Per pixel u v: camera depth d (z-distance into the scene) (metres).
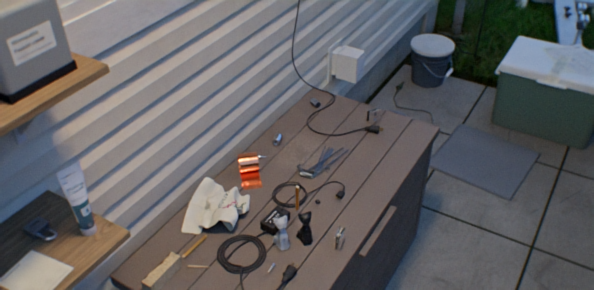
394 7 3.161
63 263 1.214
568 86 2.766
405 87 3.425
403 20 3.401
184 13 1.652
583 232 2.469
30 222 1.284
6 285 1.168
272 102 2.297
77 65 1.121
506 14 3.996
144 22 1.506
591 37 3.537
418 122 2.131
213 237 1.678
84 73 1.096
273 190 1.834
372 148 2.009
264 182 1.870
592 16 3.969
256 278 1.556
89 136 1.471
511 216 2.551
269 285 1.536
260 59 2.110
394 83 3.463
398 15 3.266
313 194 1.822
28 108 1.001
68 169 1.175
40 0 0.992
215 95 1.926
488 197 2.651
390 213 1.793
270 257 1.615
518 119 3.013
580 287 2.237
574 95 2.777
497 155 2.885
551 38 3.786
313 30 2.388
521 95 2.925
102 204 1.596
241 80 2.031
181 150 1.860
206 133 1.951
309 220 1.598
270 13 2.048
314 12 2.344
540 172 2.789
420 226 2.508
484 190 2.688
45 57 1.037
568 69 2.823
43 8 1.001
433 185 2.721
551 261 2.343
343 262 1.597
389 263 2.168
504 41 3.685
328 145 2.025
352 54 2.583
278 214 1.703
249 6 1.936
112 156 1.569
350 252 1.626
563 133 2.922
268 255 1.621
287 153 1.991
